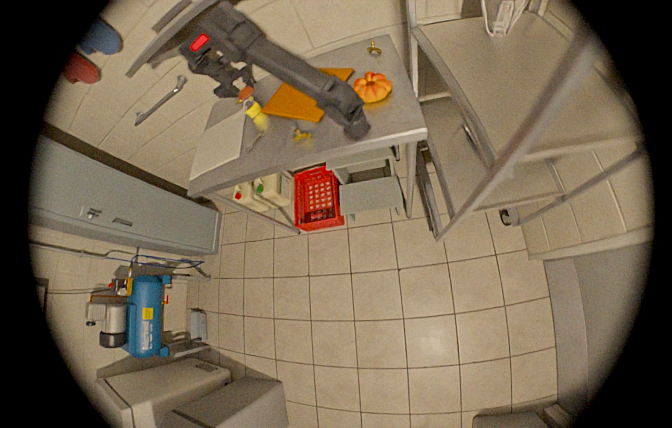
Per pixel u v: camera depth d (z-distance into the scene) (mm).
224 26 317
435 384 904
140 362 1060
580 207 542
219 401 851
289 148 559
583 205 526
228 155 642
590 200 489
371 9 528
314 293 1285
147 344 971
